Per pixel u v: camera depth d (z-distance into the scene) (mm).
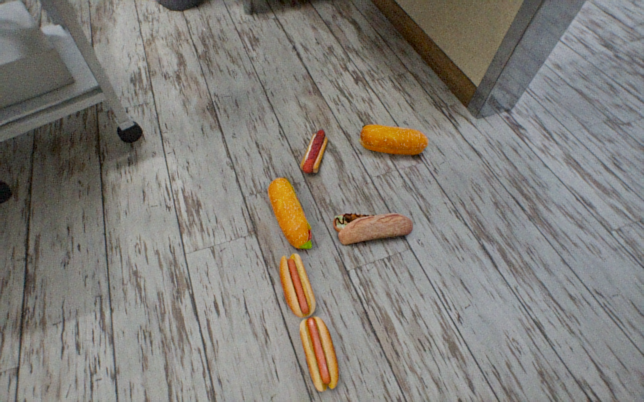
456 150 1158
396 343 817
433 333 832
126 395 738
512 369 794
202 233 955
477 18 1122
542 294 895
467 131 1209
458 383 774
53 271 880
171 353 786
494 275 919
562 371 796
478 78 1188
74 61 991
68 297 846
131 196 1012
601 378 791
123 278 877
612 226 1017
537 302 883
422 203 1036
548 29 995
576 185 1096
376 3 1629
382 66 1390
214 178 1058
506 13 1021
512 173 1113
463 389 768
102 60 1347
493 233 989
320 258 928
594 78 1401
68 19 789
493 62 1102
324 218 996
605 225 1018
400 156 1134
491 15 1070
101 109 1201
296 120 1205
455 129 1212
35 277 870
